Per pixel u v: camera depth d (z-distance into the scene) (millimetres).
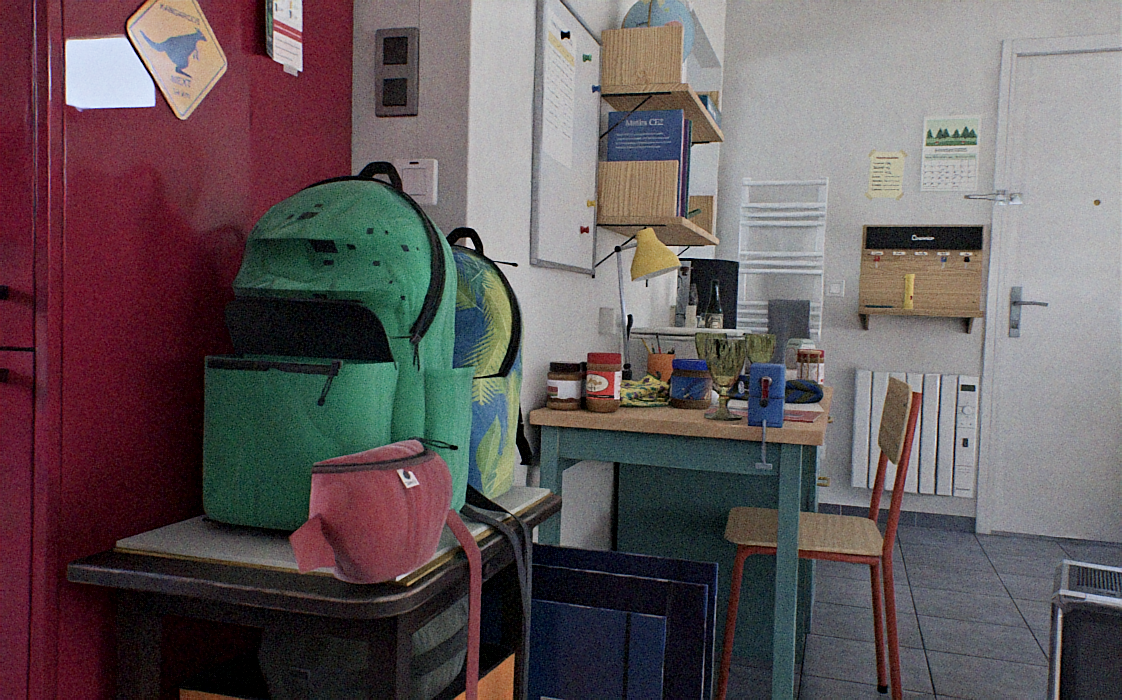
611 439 1894
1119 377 4078
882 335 4324
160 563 1063
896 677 2019
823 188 4317
